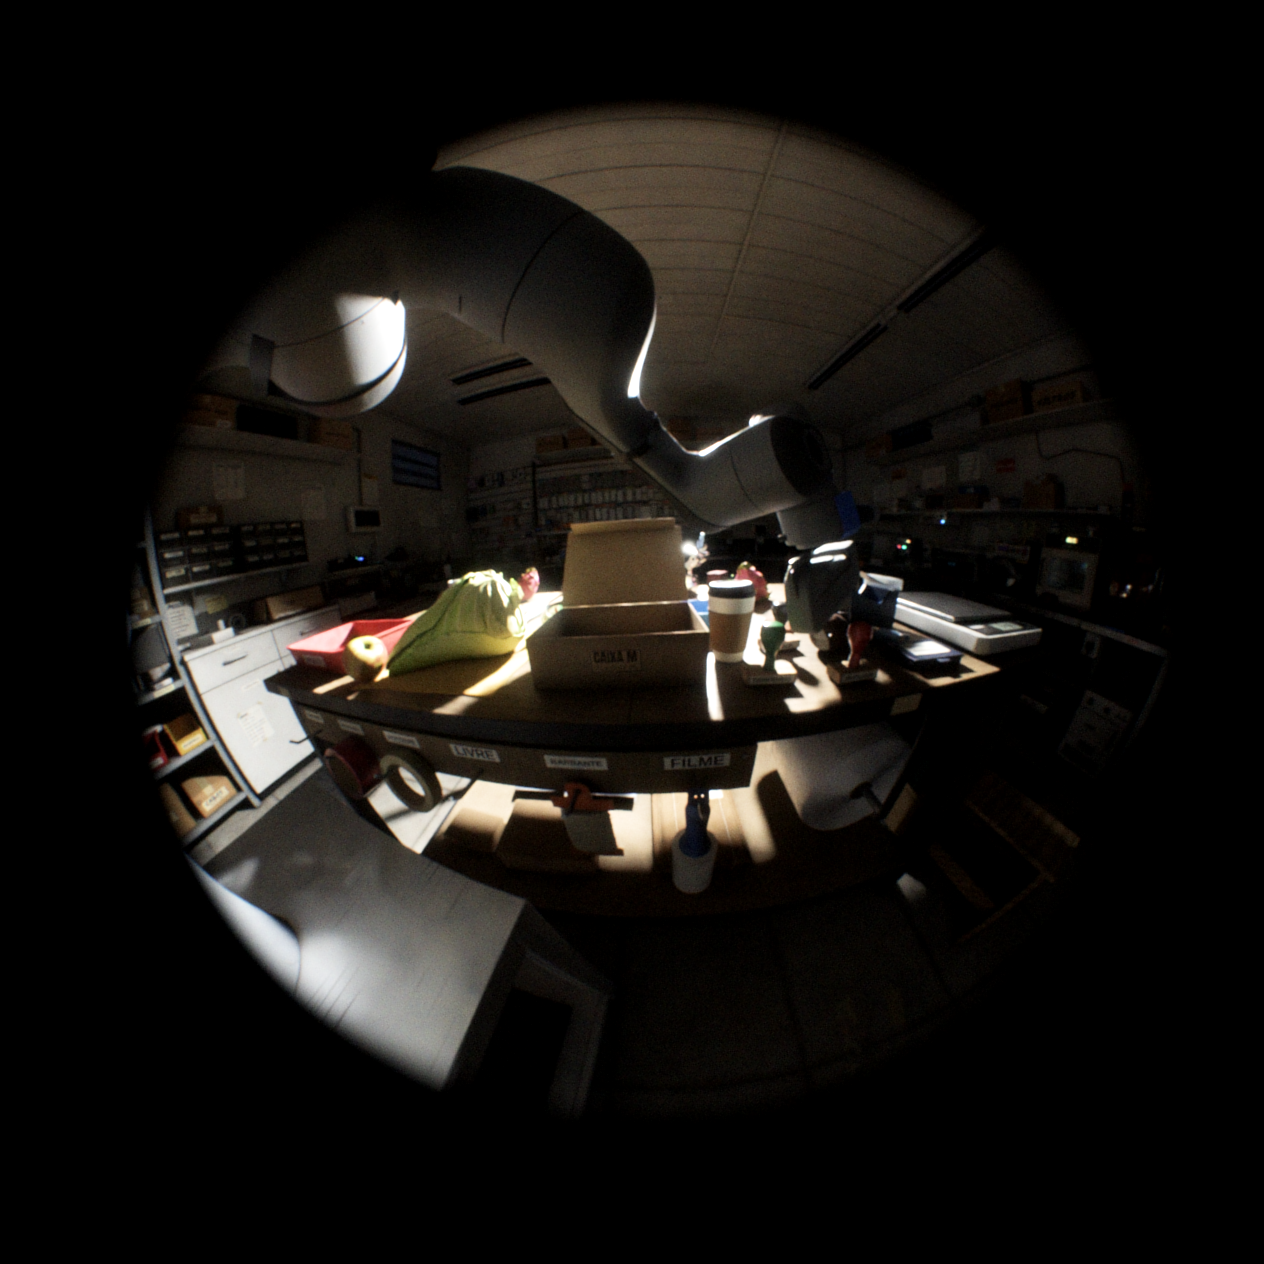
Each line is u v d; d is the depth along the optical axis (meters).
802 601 0.289
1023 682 0.279
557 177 0.322
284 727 0.778
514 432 2.978
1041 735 0.771
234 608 0.672
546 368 0.148
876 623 0.444
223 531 0.526
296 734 0.844
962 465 1.446
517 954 0.142
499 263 0.072
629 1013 0.314
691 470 0.284
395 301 0.070
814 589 0.286
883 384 1.691
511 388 1.931
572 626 0.444
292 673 0.305
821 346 1.418
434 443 2.443
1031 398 0.648
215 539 0.516
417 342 1.045
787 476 0.215
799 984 0.335
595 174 0.333
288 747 0.774
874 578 0.436
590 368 0.146
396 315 0.079
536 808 0.689
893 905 0.455
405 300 0.072
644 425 0.239
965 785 0.359
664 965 0.441
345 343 0.063
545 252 0.073
